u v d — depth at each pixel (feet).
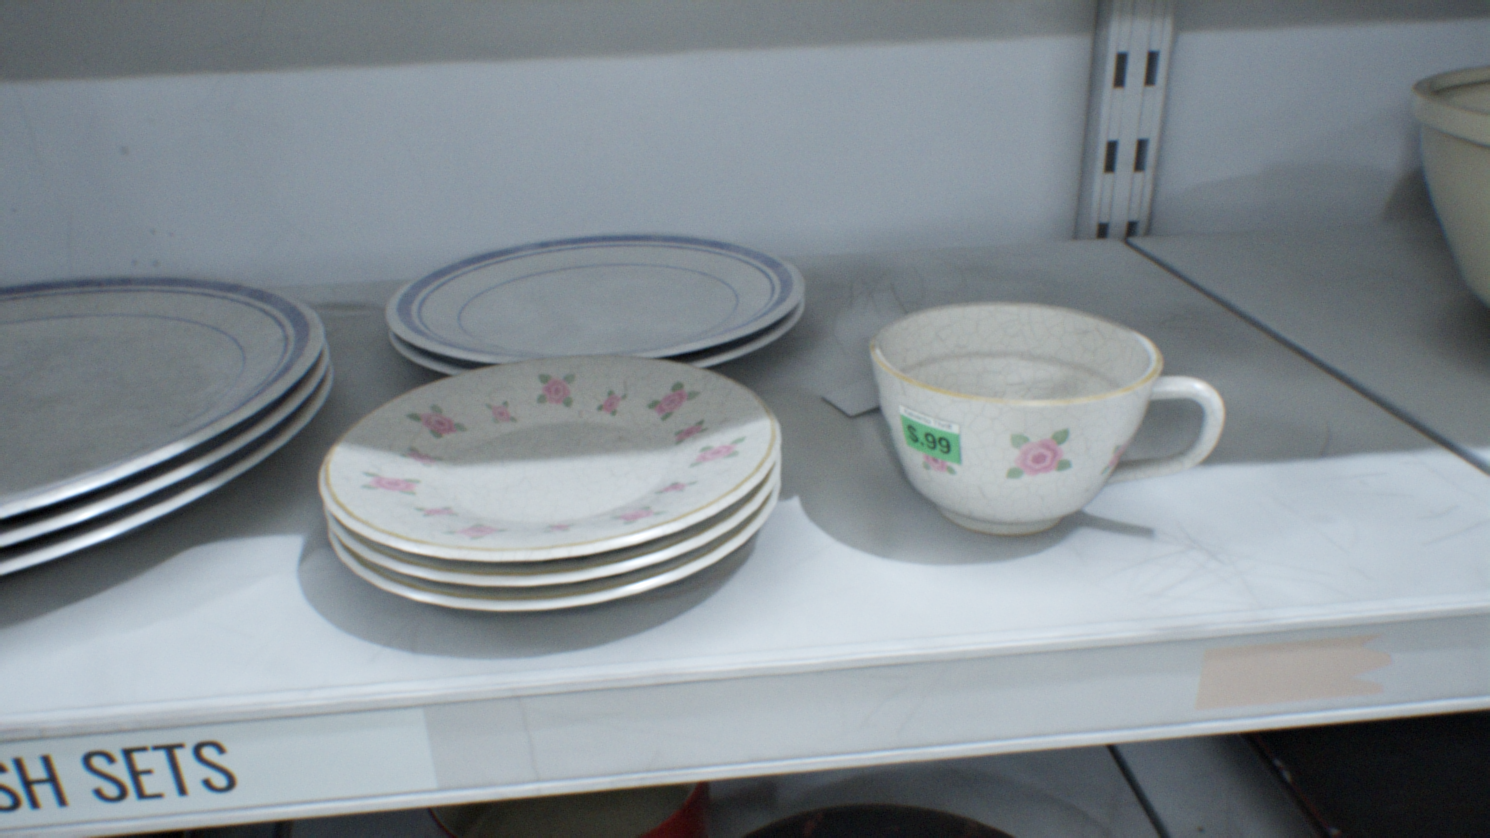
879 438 1.407
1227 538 1.159
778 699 0.997
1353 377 1.541
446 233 2.180
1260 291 1.890
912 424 1.106
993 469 1.080
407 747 0.977
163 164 2.075
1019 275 2.016
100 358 1.528
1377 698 1.066
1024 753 2.440
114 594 1.128
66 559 1.195
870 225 2.256
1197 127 2.235
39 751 0.942
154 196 2.098
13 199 2.076
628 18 2.046
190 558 1.189
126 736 0.944
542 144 2.126
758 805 2.322
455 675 0.988
